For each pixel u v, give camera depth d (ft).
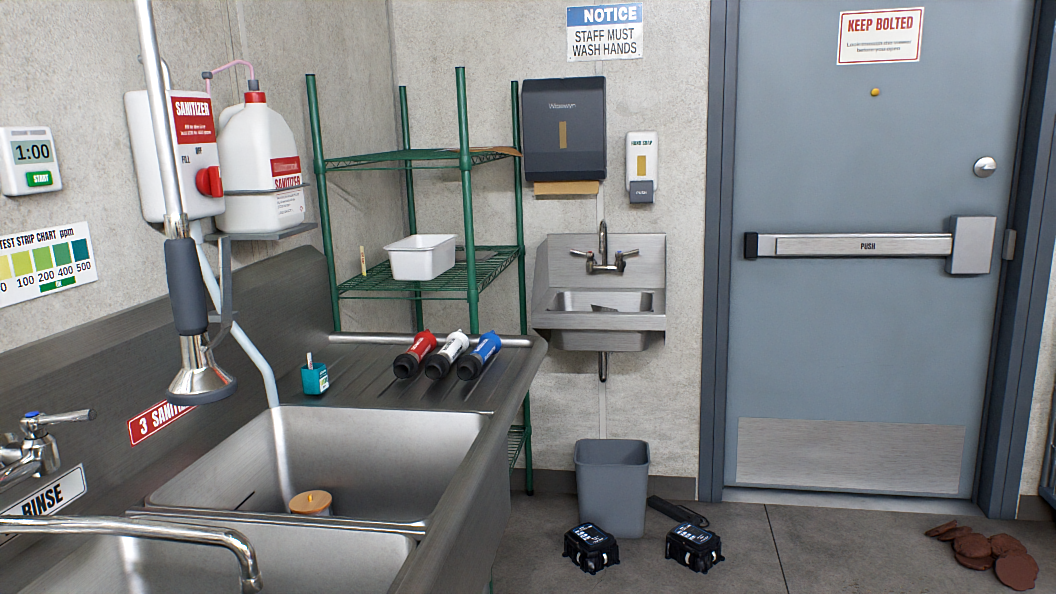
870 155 8.043
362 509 5.087
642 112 8.040
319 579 3.513
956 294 8.243
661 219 8.293
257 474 4.839
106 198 4.082
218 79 5.106
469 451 4.192
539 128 7.902
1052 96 7.265
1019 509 8.372
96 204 4.009
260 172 4.819
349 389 5.294
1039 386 8.010
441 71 8.322
